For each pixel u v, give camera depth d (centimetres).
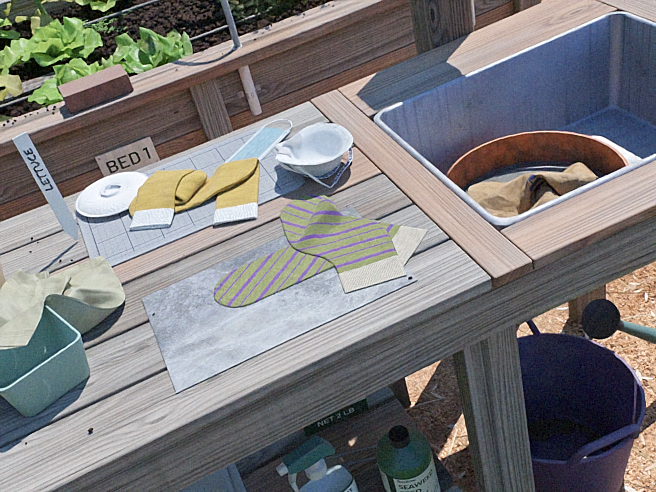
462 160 146.3
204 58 246.2
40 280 119.2
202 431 96.8
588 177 130.9
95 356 107.0
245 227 123.0
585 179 131.0
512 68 147.7
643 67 150.0
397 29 269.6
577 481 157.5
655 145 149.2
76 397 101.7
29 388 97.5
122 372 103.4
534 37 150.7
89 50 288.0
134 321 110.9
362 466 153.8
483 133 152.8
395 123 143.6
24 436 99.3
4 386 105.5
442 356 107.4
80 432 96.8
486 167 150.8
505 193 140.3
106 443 94.5
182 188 130.4
